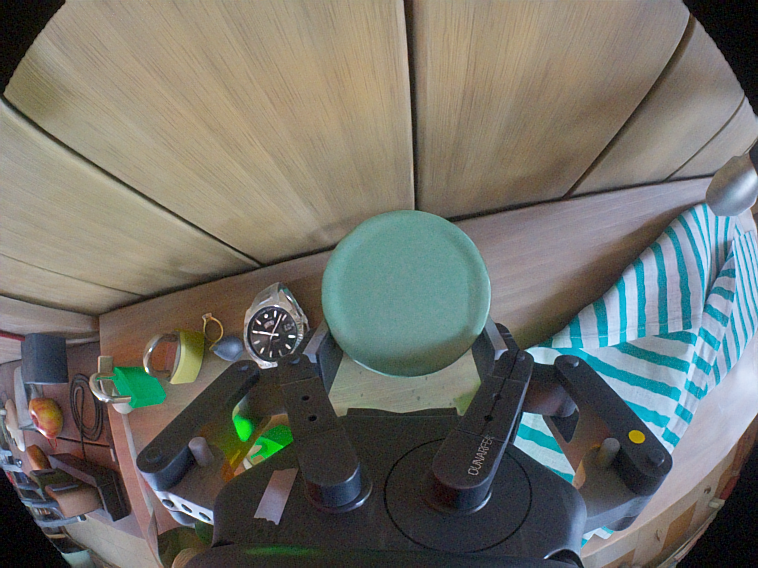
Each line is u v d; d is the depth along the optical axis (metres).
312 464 0.058
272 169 0.141
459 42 0.088
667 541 0.666
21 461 0.316
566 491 0.051
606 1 0.062
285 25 0.072
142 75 0.070
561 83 0.110
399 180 0.177
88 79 0.060
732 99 0.083
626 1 0.058
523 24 0.080
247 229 0.195
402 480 0.062
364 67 0.095
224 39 0.070
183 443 0.070
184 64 0.073
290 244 0.236
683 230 0.189
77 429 0.311
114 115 0.079
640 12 0.060
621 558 0.726
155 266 0.211
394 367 0.125
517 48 0.091
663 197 0.217
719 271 0.189
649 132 0.147
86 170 0.097
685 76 0.088
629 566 0.693
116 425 0.241
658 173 0.213
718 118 0.115
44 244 0.128
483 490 0.051
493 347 0.112
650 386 0.173
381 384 0.221
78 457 0.299
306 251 0.258
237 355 0.228
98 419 0.304
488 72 0.104
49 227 0.117
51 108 0.059
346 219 0.215
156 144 0.102
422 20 0.079
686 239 0.185
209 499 0.061
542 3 0.070
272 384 0.106
